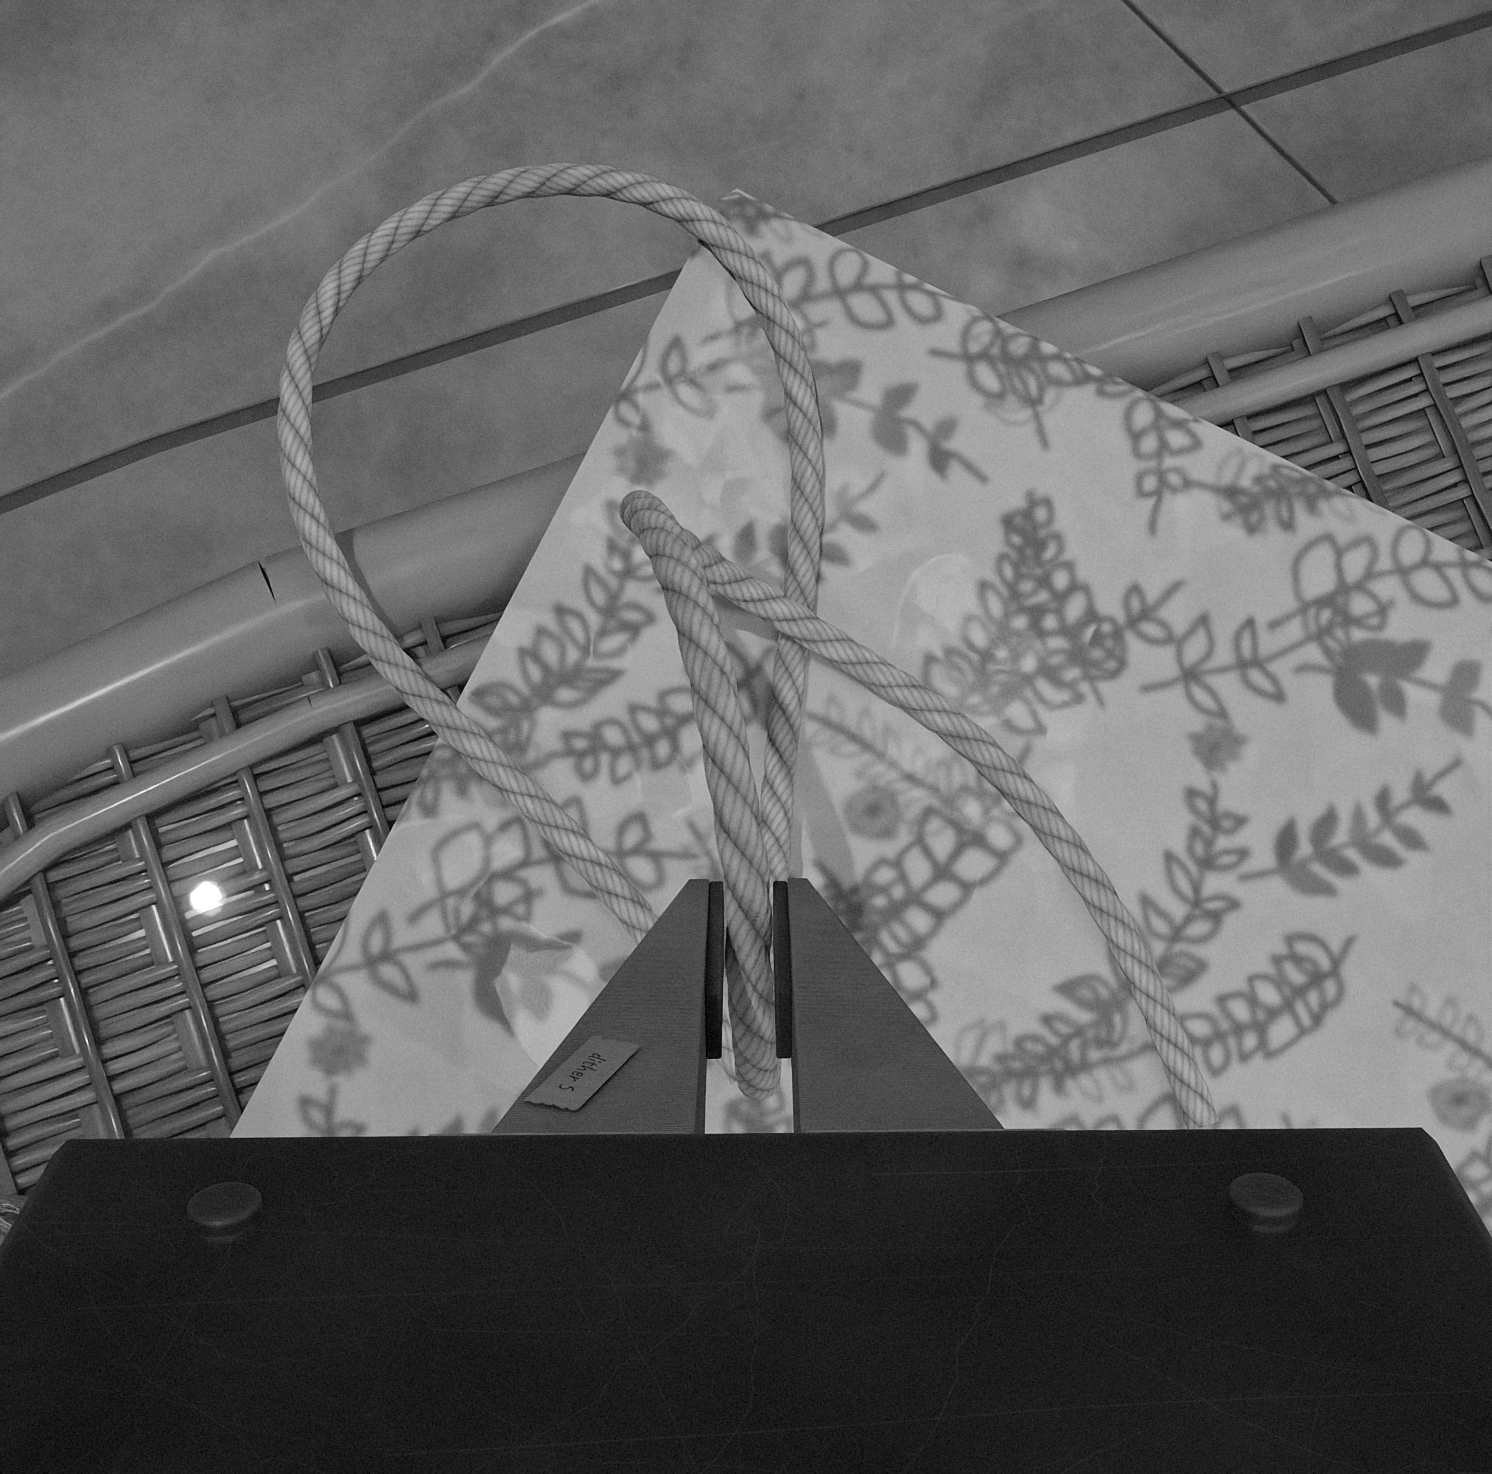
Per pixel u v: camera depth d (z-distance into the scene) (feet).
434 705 1.250
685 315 1.325
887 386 1.331
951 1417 0.467
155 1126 1.279
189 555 2.964
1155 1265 0.520
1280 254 1.407
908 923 1.273
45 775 1.294
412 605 1.322
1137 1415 0.467
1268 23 3.246
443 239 3.077
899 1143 0.574
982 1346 0.491
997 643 1.308
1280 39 3.243
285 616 1.308
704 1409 0.470
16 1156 1.261
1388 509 1.394
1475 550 1.414
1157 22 3.231
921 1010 1.264
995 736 1.298
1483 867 1.308
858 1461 0.453
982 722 1.299
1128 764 1.301
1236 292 1.397
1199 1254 0.525
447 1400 0.473
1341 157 3.217
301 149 3.083
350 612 1.261
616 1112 0.685
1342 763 1.313
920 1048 0.734
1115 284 1.410
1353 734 1.317
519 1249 0.528
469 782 1.263
